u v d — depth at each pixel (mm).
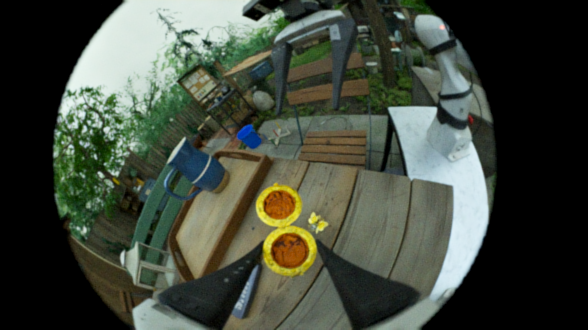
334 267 67
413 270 73
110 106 1544
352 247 159
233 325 126
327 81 2013
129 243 1266
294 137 1554
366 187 202
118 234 1141
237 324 127
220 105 1854
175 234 405
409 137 279
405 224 127
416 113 289
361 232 165
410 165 245
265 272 199
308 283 154
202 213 395
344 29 79
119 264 614
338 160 575
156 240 672
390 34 1752
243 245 260
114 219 1325
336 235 187
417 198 131
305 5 89
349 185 223
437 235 73
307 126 1549
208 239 311
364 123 1121
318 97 566
